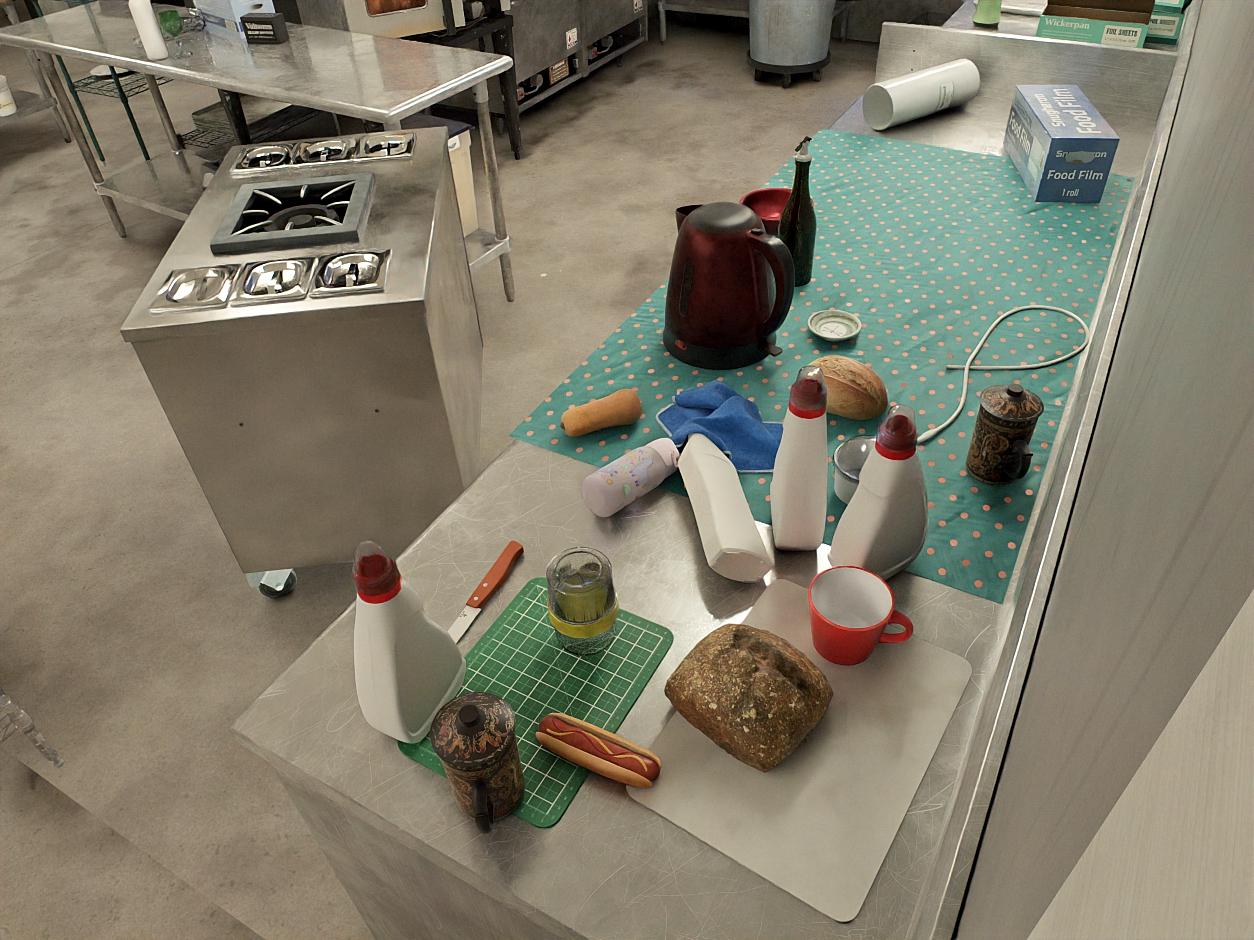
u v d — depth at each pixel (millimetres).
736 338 1514
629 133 4858
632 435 1426
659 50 5971
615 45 5513
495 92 4624
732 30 6247
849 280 1760
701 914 864
